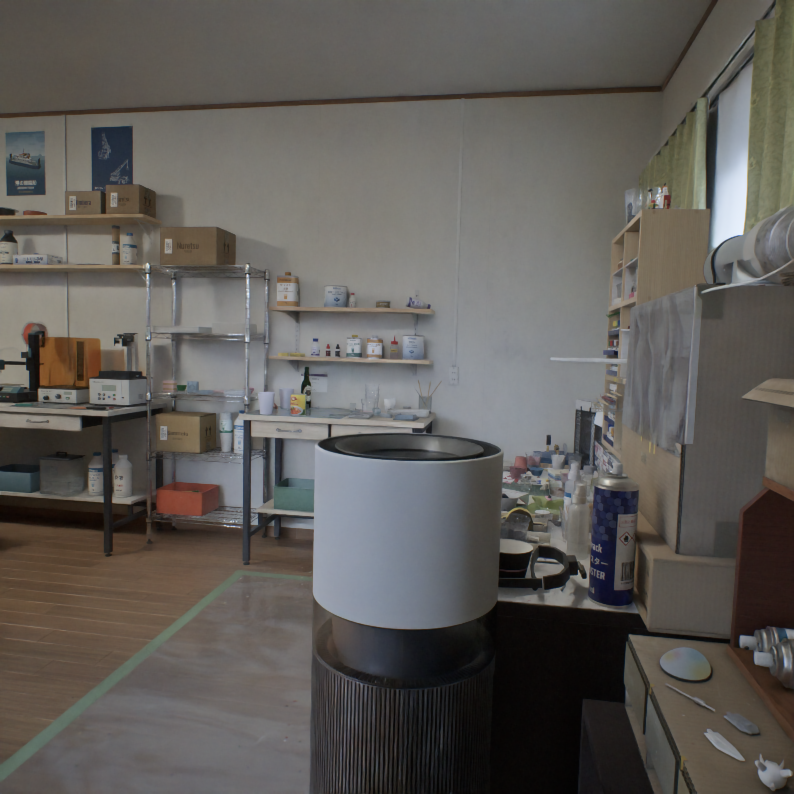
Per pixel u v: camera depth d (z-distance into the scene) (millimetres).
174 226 3520
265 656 2177
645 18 2432
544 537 1262
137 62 2934
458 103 3212
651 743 685
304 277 3415
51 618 2427
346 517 710
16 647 2190
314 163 3360
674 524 881
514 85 3080
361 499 698
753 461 847
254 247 3451
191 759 1625
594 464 2096
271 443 3517
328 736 747
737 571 785
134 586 2770
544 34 2578
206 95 3304
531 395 3258
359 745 718
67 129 3586
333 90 3199
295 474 3507
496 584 772
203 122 3447
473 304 3274
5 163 3668
